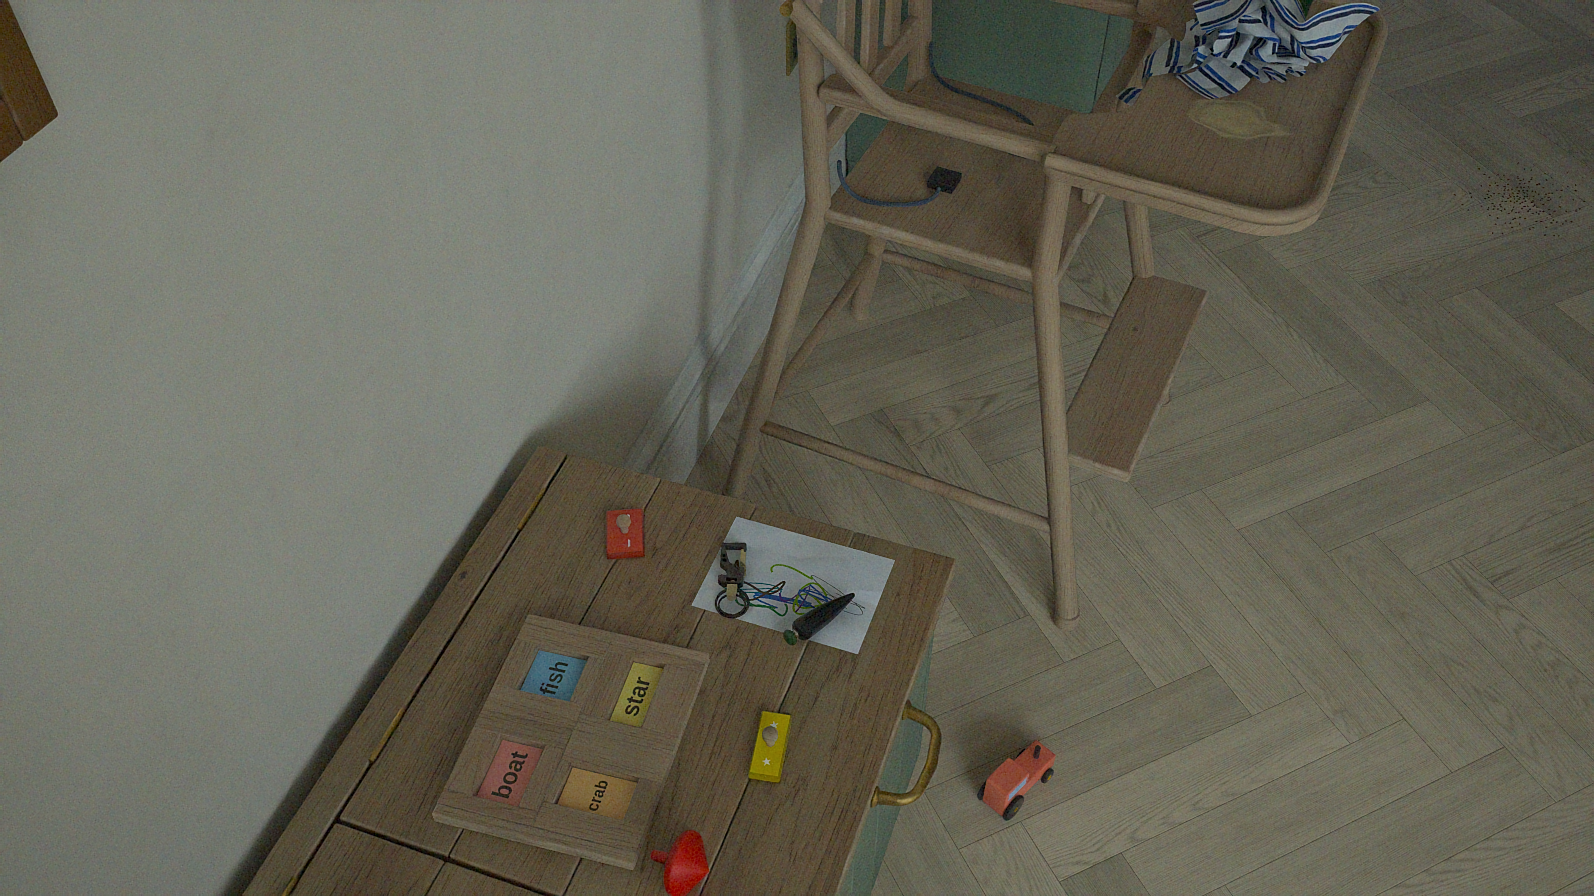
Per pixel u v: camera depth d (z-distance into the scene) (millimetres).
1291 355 2383
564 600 1459
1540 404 2307
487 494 1571
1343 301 2477
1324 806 1814
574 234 1619
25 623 946
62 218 889
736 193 2133
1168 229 2611
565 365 1687
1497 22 3104
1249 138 1542
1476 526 2131
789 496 2167
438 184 1309
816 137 1693
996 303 2470
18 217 856
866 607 1454
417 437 1389
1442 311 2460
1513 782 1839
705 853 1237
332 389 1226
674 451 2099
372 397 1291
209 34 973
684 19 1771
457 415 1457
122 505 1008
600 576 1481
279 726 1280
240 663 1196
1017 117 1909
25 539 927
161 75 939
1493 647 1982
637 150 1732
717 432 2258
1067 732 1887
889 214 1766
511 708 1355
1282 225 1441
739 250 2216
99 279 932
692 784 1316
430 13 1225
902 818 1801
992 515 2142
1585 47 3037
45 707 984
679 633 1432
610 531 1510
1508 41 3052
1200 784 1835
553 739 1332
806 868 1260
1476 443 2247
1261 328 2428
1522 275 2526
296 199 1111
